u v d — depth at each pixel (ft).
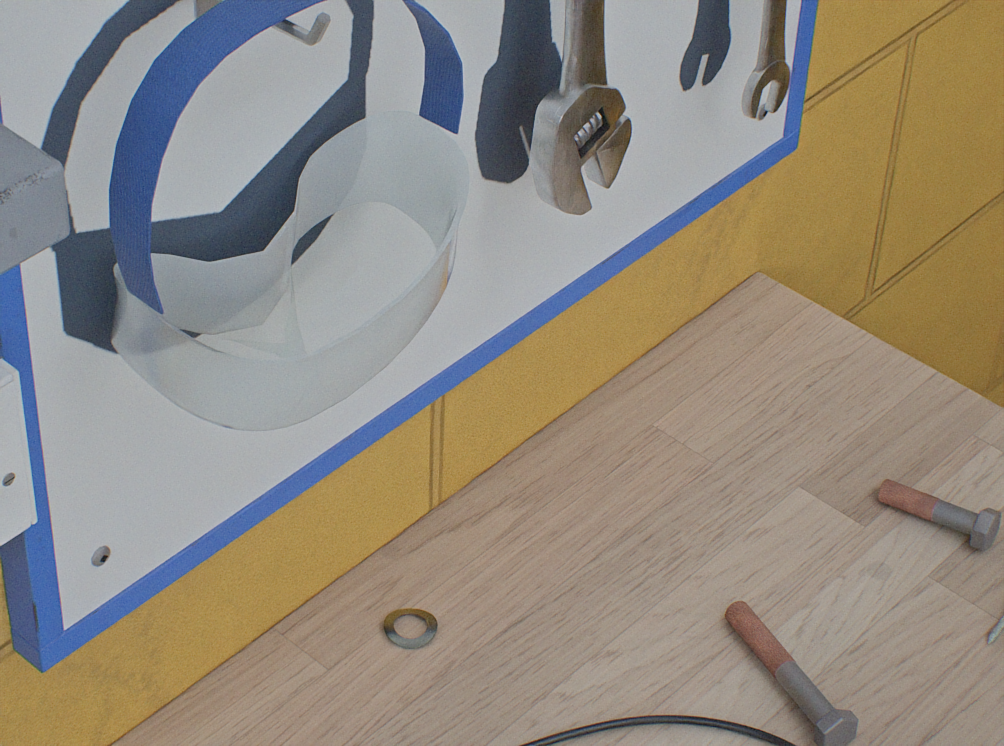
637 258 3.937
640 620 3.756
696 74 3.810
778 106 3.774
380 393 3.550
